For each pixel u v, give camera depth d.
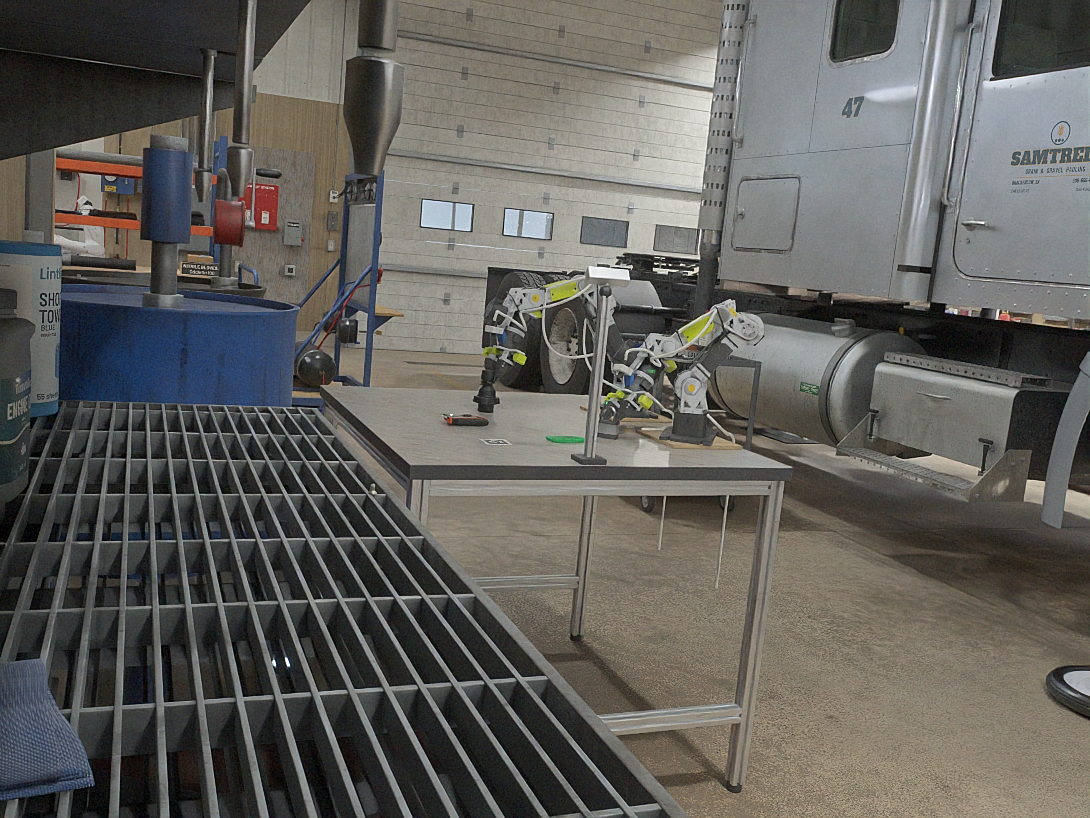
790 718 2.939
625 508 5.235
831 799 2.504
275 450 1.558
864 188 4.931
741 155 5.950
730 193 6.047
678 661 3.283
